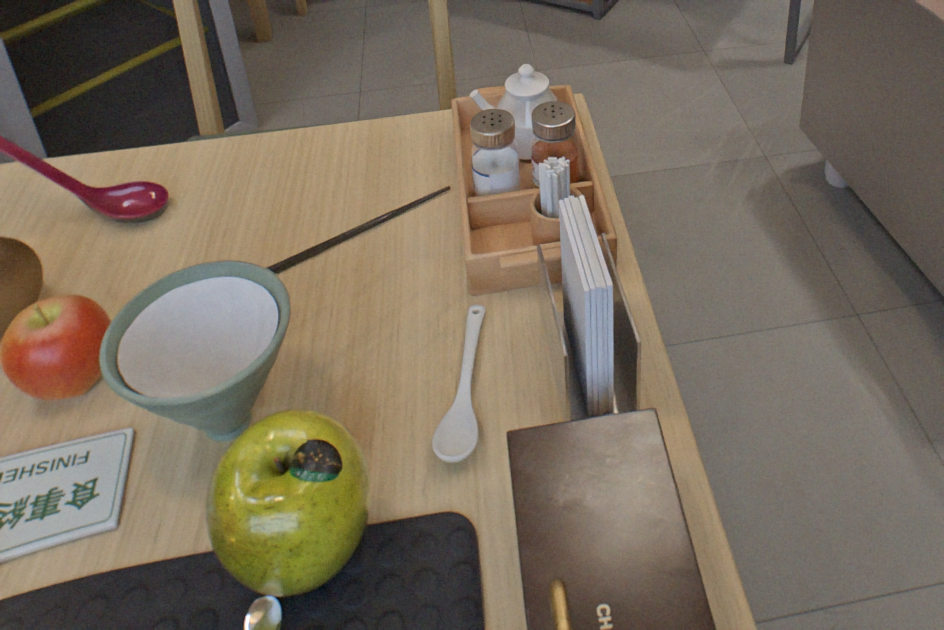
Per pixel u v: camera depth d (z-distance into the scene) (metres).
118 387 0.522
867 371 1.474
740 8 2.556
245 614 0.496
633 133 2.053
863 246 1.723
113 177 0.843
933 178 1.455
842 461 1.334
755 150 1.988
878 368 1.478
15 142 1.629
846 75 1.670
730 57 2.328
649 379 0.630
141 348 0.574
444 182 0.822
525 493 0.496
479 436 0.595
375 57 2.378
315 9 2.622
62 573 0.523
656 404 0.613
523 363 0.645
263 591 0.474
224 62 1.972
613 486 0.498
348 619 0.492
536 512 0.486
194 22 1.331
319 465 0.482
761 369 1.484
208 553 0.526
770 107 2.129
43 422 0.611
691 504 0.549
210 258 0.746
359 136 0.888
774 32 2.434
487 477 0.569
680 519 0.480
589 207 0.770
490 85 2.244
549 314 0.613
